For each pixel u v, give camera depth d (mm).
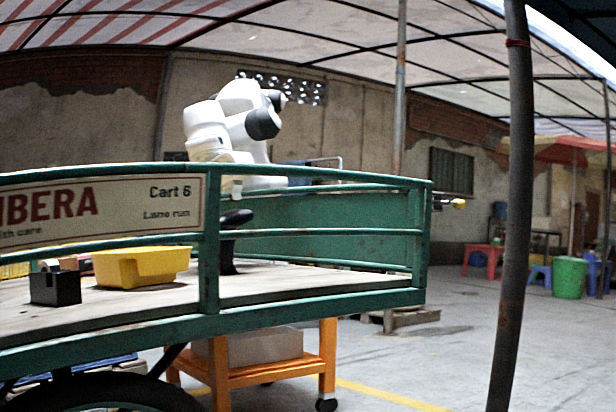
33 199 473
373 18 2982
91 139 3494
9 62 2385
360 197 1058
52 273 684
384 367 2335
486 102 5972
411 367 2349
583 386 2187
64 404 663
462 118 6574
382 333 2949
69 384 666
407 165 6231
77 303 729
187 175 600
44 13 1681
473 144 6965
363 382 2127
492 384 1140
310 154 5173
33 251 510
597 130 6633
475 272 6727
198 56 3669
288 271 1085
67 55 2751
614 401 2016
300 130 4935
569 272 4703
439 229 7136
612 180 10495
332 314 881
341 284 902
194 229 645
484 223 7835
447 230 7266
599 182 10494
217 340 1438
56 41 2441
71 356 594
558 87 4684
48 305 727
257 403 1872
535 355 2649
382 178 839
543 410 1891
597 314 4087
